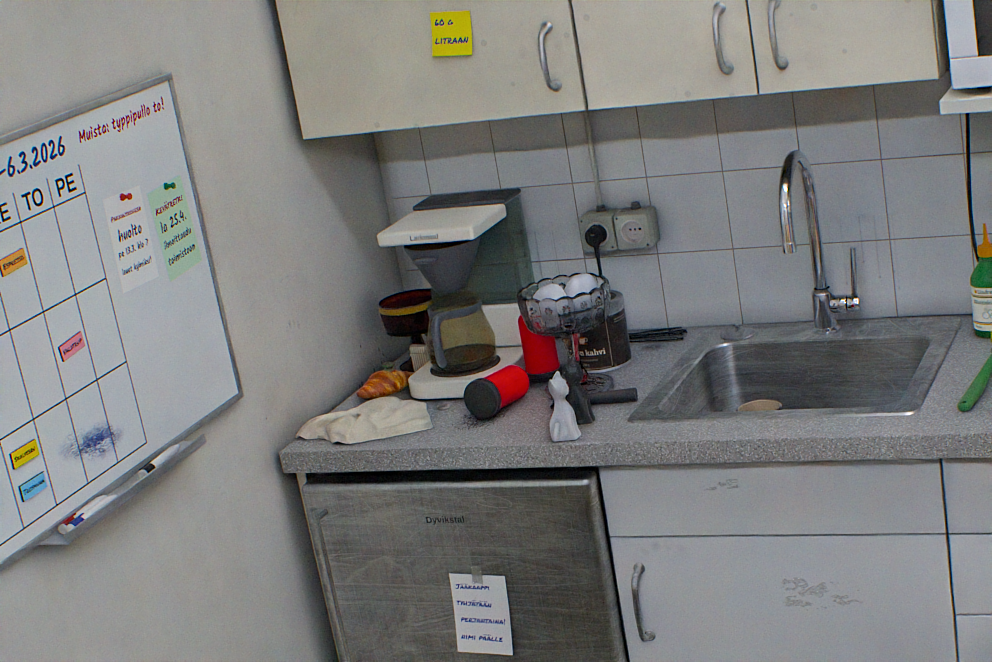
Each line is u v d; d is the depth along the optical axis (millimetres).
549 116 3503
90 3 2774
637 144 3467
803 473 2984
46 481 2645
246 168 3198
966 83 2840
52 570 2683
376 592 3311
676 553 3121
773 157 3389
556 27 3095
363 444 3227
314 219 3421
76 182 2722
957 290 3373
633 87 3093
